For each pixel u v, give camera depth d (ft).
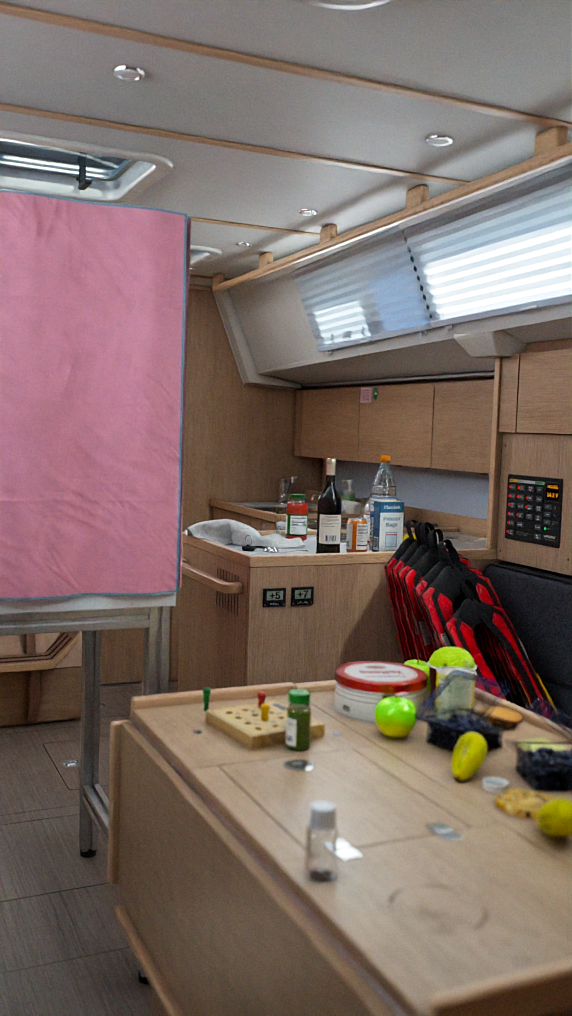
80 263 6.425
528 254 8.365
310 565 9.135
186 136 7.365
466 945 3.461
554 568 9.216
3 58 5.946
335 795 4.843
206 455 15.560
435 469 13.310
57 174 9.264
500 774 5.224
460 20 5.188
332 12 5.140
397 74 6.000
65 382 6.426
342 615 9.326
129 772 5.976
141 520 6.680
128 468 6.638
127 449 6.626
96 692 9.093
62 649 12.898
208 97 6.532
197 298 15.270
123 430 6.611
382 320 11.131
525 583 9.293
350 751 5.515
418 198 8.625
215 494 15.684
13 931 7.831
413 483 13.833
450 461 11.968
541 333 9.161
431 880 3.956
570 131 7.007
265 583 8.946
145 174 8.492
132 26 5.405
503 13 5.085
